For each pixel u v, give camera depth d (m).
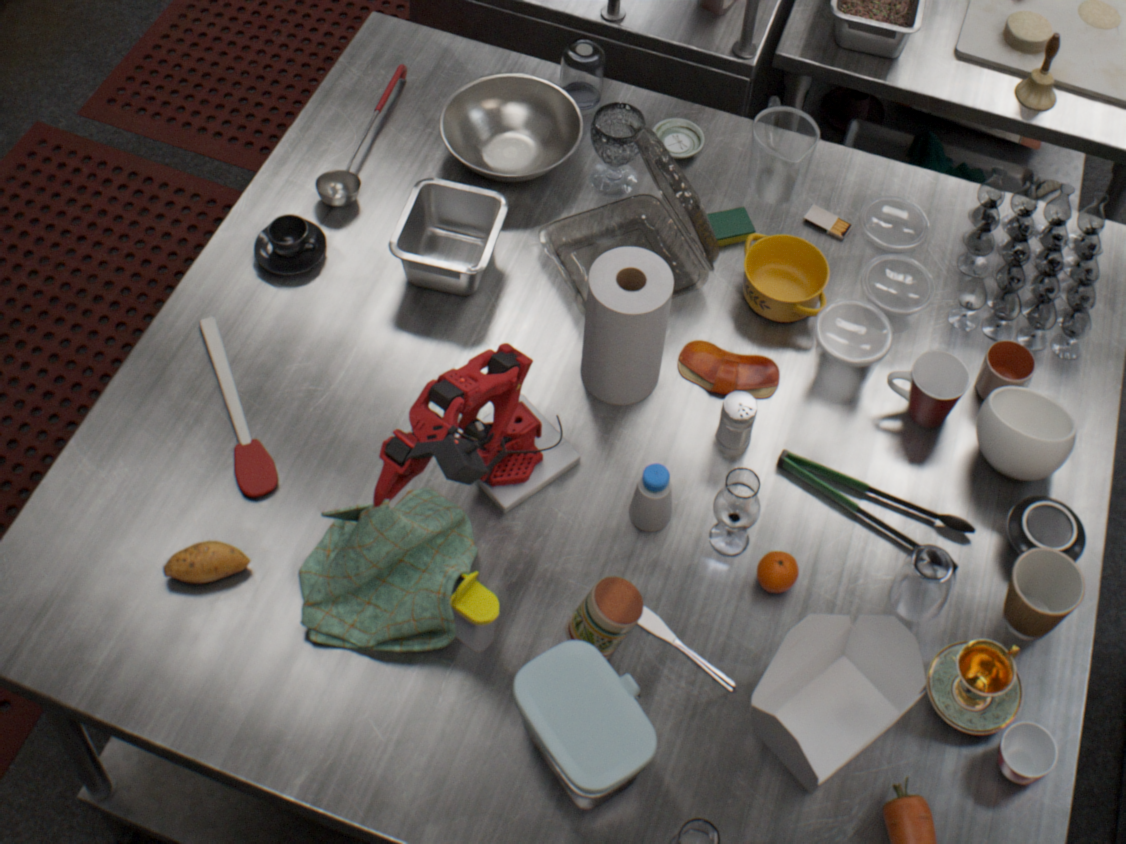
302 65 3.961
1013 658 1.910
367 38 2.822
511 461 2.122
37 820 2.448
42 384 3.131
